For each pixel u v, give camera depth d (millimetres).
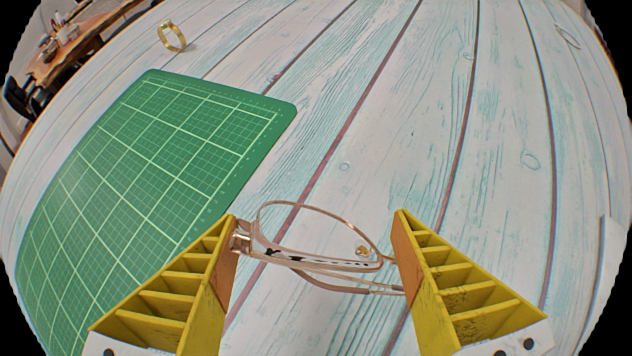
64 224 233
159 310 80
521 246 174
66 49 809
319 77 305
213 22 440
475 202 201
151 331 70
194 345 65
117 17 930
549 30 357
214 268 89
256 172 242
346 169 233
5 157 811
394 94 277
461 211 198
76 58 901
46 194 265
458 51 313
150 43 444
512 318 68
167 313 80
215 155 256
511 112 248
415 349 150
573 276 146
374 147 242
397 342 154
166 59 389
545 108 247
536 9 413
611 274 117
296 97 290
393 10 389
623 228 140
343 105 275
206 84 324
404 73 295
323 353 157
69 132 334
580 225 168
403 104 267
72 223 232
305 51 339
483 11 384
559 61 298
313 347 160
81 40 808
